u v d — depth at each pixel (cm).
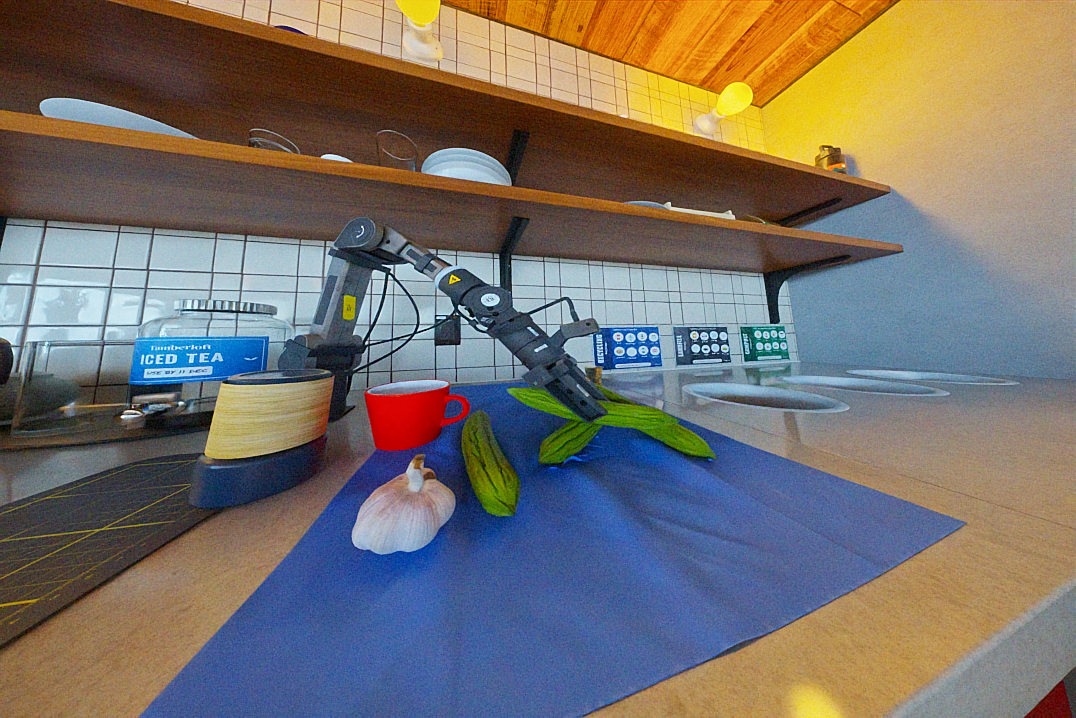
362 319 62.5
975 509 16.3
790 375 69.4
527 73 84.5
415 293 66.6
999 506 16.6
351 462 24.1
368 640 9.7
